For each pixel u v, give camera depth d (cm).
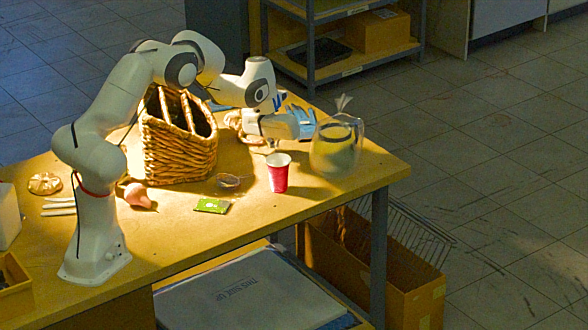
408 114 556.7
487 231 462.9
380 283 368.9
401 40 601.4
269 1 574.9
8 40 648.1
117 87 285.5
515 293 425.1
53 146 291.2
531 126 543.2
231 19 598.3
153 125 326.0
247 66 330.8
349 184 336.3
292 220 323.2
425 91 579.1
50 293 290.7
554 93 574.3
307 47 558.0
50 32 657.3
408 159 517.0
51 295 289.9
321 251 421.6
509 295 424.1
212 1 609.9
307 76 566.8
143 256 304.8
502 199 484.7
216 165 347.9
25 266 301.7
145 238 312.6
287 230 466.4
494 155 518.8
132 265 301.2
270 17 593.7
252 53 601.0
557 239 456.8
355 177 339.9
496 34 630.0
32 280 279.9
